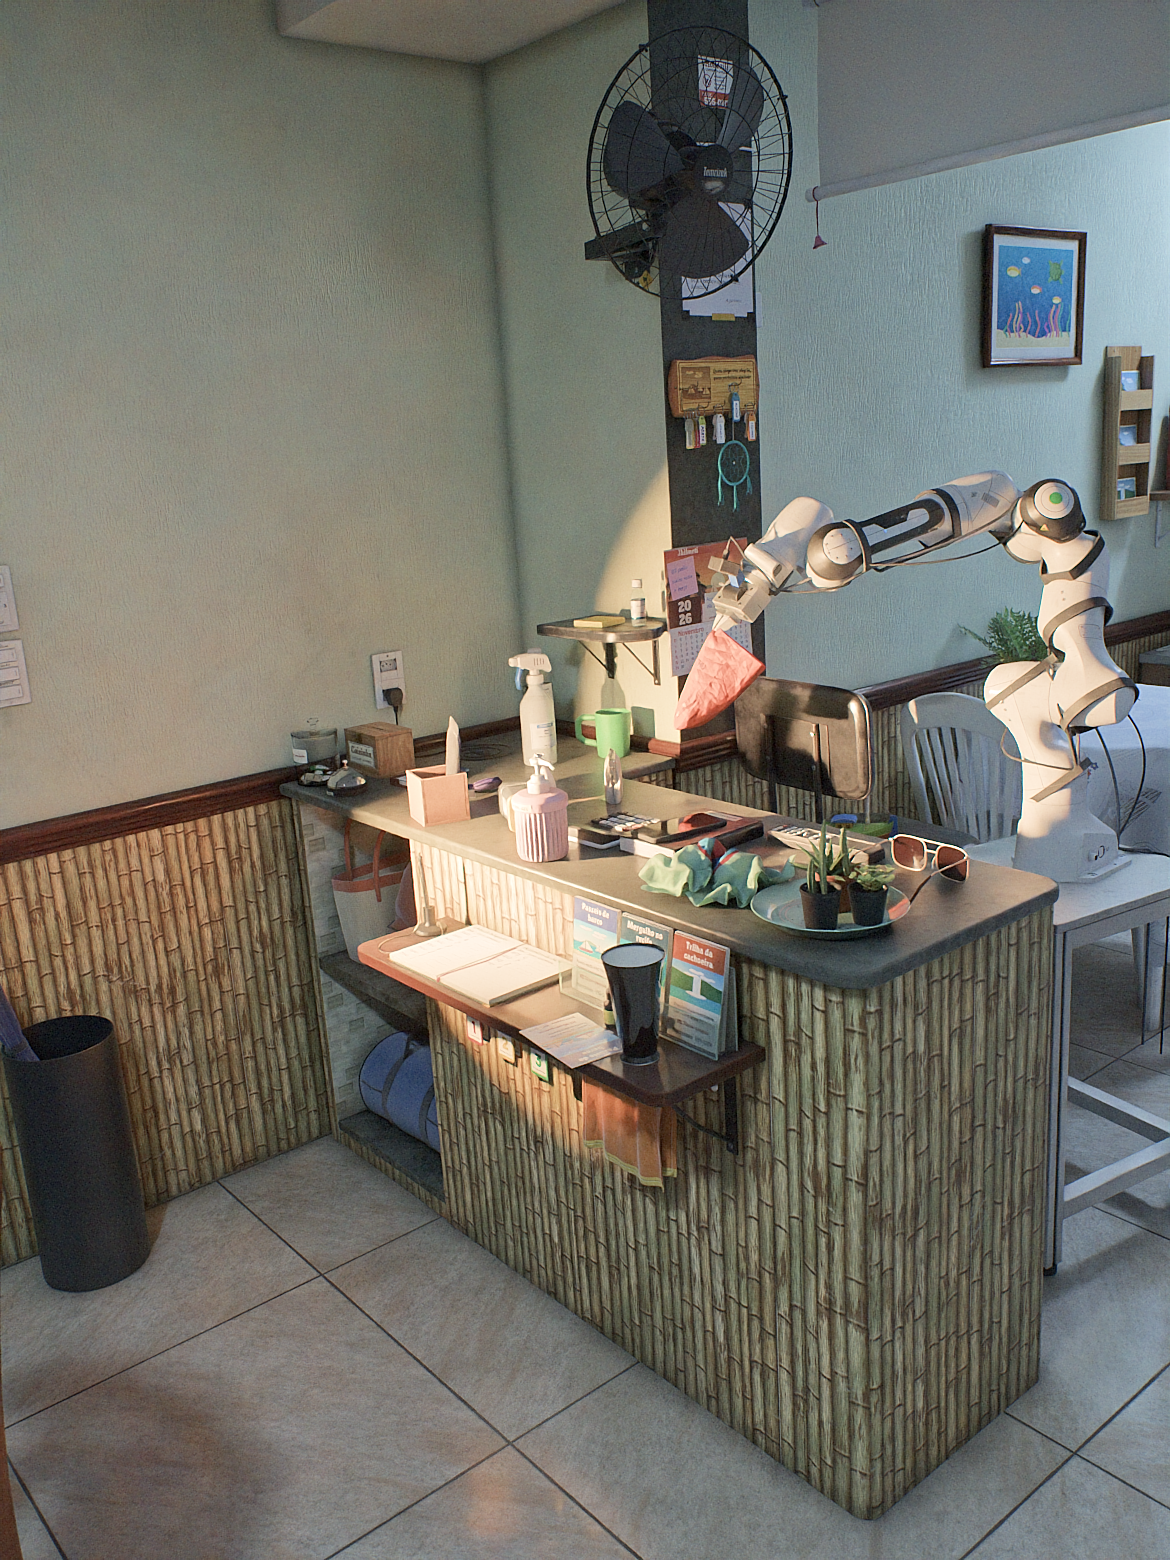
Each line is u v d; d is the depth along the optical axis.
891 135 2.237
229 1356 2.303
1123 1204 2.575
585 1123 2.071
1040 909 1.877
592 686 3.002
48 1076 2.393
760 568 2.429
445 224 2.862
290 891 2.871
